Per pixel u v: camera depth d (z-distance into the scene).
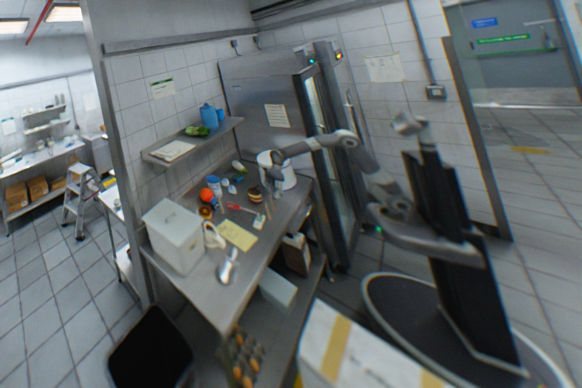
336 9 2.174
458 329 1.061
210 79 2.100
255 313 1.333
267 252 1.131
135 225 1.370
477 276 0.962
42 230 2.835
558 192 1.895
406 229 1.080
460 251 0.935
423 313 1.155
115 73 1.480
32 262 2.343
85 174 2.739
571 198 1.820
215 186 1.639
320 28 2.334
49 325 1.690
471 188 1.712
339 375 0.816
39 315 1.780
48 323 1.705
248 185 1.702
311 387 0.863
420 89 1.845
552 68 3.169
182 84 1.854
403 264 1.599
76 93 4.423
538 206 1.811
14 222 3.141
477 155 1.667
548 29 3.152
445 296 1.099
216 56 2.228
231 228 1.327
